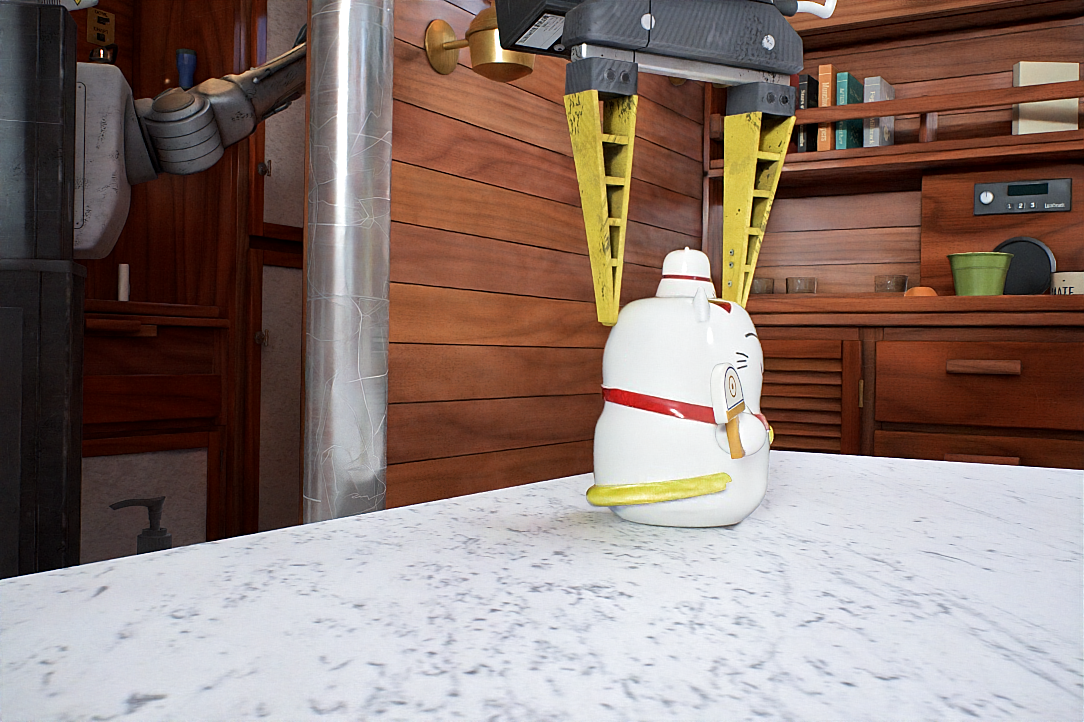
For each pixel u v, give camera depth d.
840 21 2.438
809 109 2.405
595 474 0.424
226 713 0.192
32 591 0.284
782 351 2.124
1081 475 0.621
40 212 1.453
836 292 2.604
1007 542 0.388
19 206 1.447
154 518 0.988
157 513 0.989
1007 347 1.909
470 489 1.739
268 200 2.650
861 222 2.574
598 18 0.392
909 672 0.225
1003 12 2.330
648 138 2.279
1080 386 1.849
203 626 0.252
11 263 1.429
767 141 0.451
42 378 1.441
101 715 0.190
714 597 0.291
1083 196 2.205
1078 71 2.288
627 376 0.408
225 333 2.560
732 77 0.432
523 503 0.466
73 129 1.530
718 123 2.504
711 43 0.414
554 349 1.960
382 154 0.502
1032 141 2.157
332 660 0.226
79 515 1.545
